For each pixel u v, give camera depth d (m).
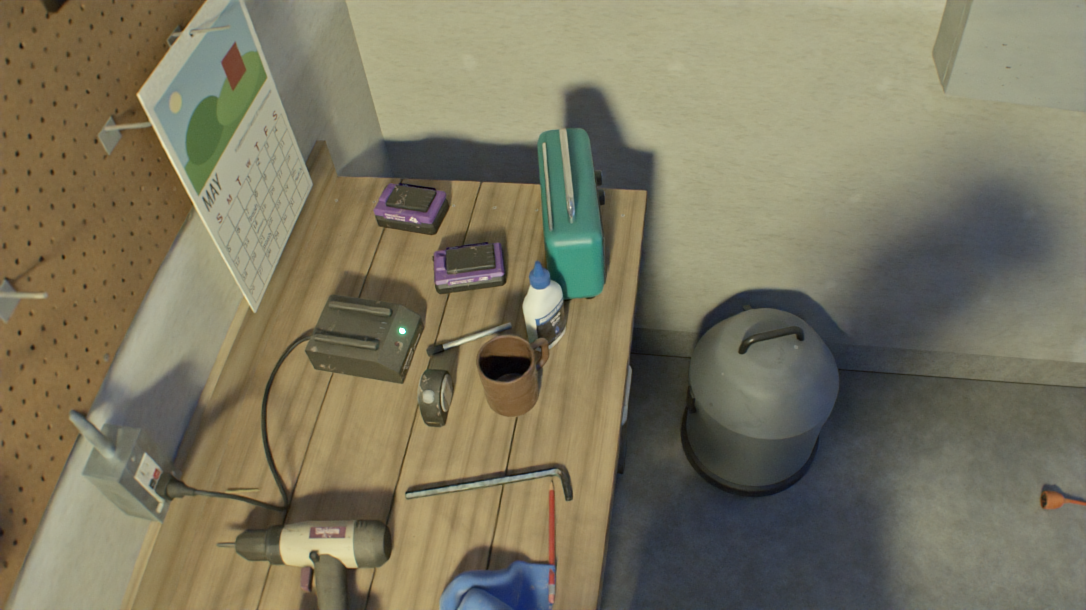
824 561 1.944
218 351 1.198
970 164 1.619
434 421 1.189
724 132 1.667
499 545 1.087
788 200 1.791
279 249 1.255
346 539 1.038
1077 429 2.092
